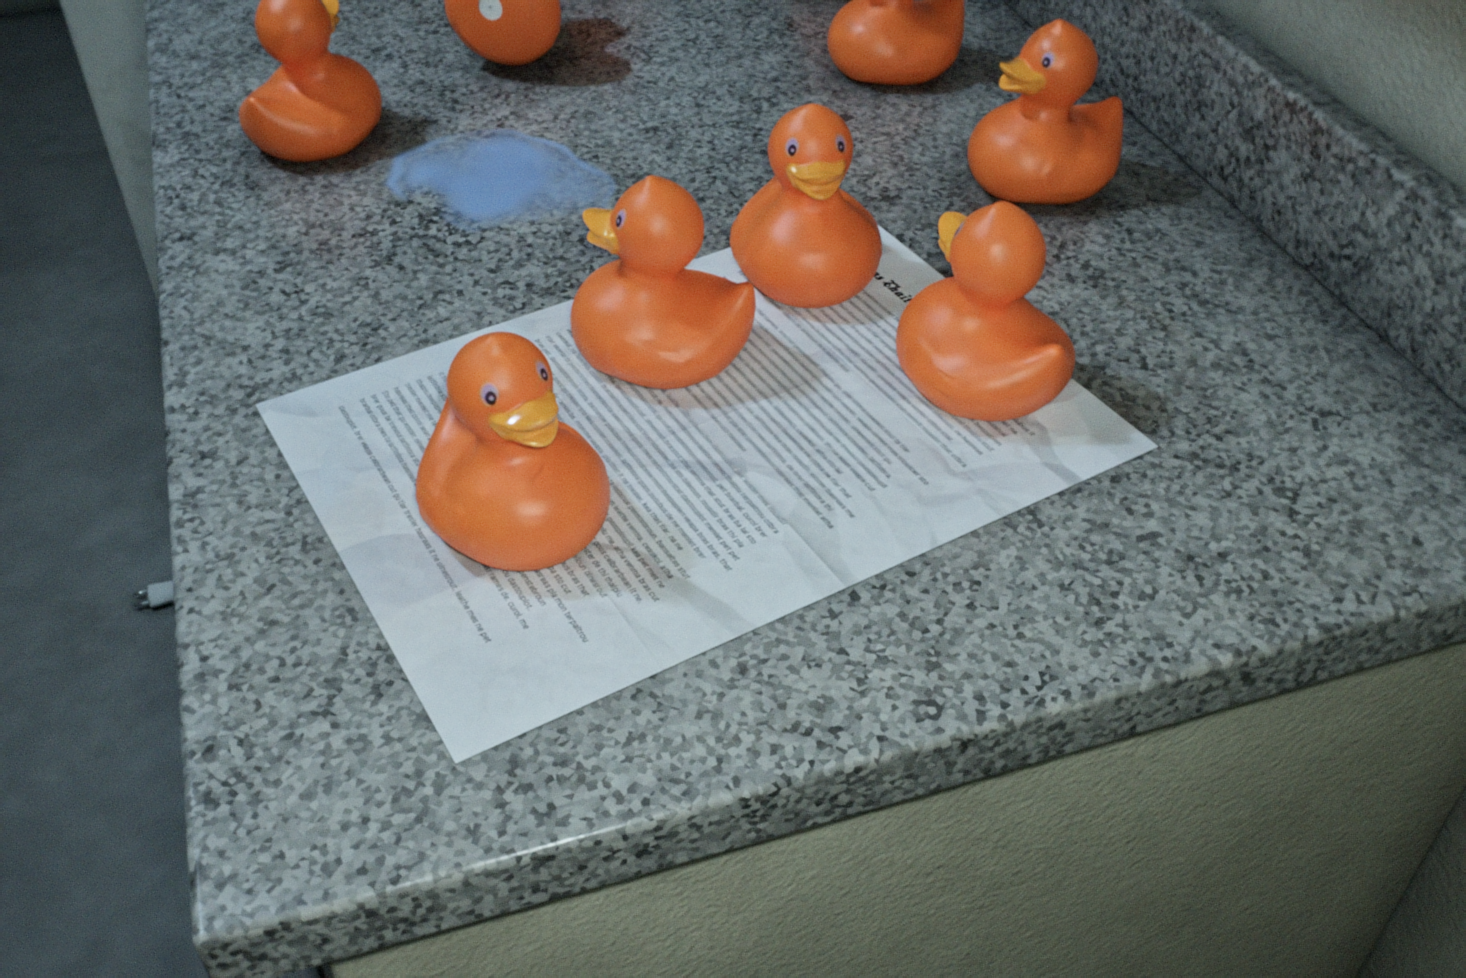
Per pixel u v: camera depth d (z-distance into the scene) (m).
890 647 0.484
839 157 0.598
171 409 0.581
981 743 0.463
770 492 0.542
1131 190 0.706
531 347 0.482
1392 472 0.550
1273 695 0.534
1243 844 0.608
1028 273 0.537
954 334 0.561
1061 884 0.578
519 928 0.475
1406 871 0.686
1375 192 0.597
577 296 0.588
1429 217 0.570
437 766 0.448
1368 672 0.546
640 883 0.480
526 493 0.490
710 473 0.550
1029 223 0.538
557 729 0.459
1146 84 0.742
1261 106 0.656
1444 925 0.686
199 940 0.404
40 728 1.541
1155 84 0.734
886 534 0.524
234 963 0.413
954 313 0.562
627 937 0.500
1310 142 0.629
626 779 0.444
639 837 0.436
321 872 0.420
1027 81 0.661
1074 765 0.520
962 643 0.485
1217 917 0.649
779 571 0.510
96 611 1.669
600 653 0.482
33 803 1.468
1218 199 0.700
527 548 0.492
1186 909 0.633
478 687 0.471
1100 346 0.611
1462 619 0.512
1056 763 0.515
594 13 0.862
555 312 0.629
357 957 0.456
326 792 0.441
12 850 1.426
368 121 0.730
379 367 0.600
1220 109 0.686
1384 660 0.513
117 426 1.921
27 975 1.325
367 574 0.510
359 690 0.471
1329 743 0.573
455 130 0.754
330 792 0.441
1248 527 0.527
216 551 0.520
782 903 0.518
